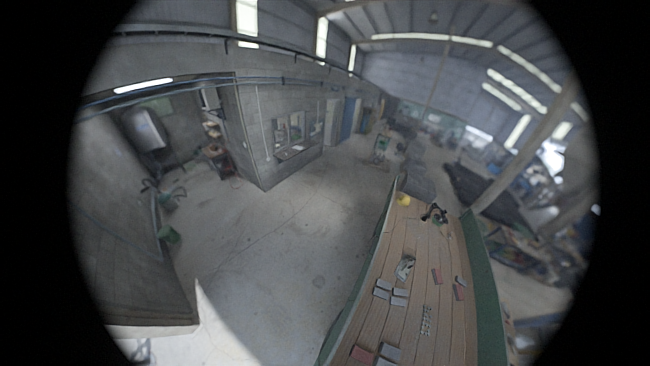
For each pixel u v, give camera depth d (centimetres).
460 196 381.8
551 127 97.1
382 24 620.9
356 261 214.2
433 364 54.7
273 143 279.3
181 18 150.2
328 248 229.2
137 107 152.0
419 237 169.0
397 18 520.8
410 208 215.3
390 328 84.9
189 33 64.4
